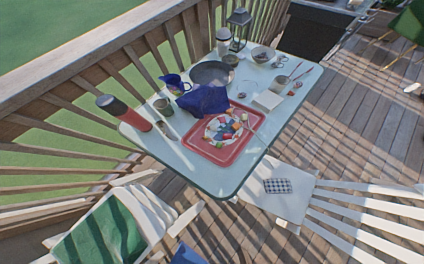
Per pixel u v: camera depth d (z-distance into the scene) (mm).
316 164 1249
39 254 689
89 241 579
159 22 545
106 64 513
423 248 978
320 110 1487
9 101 373
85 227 599
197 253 1010
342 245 537
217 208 1128
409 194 468
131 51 552
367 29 1918
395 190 503
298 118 1455
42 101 458
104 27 497
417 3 1253
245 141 607
